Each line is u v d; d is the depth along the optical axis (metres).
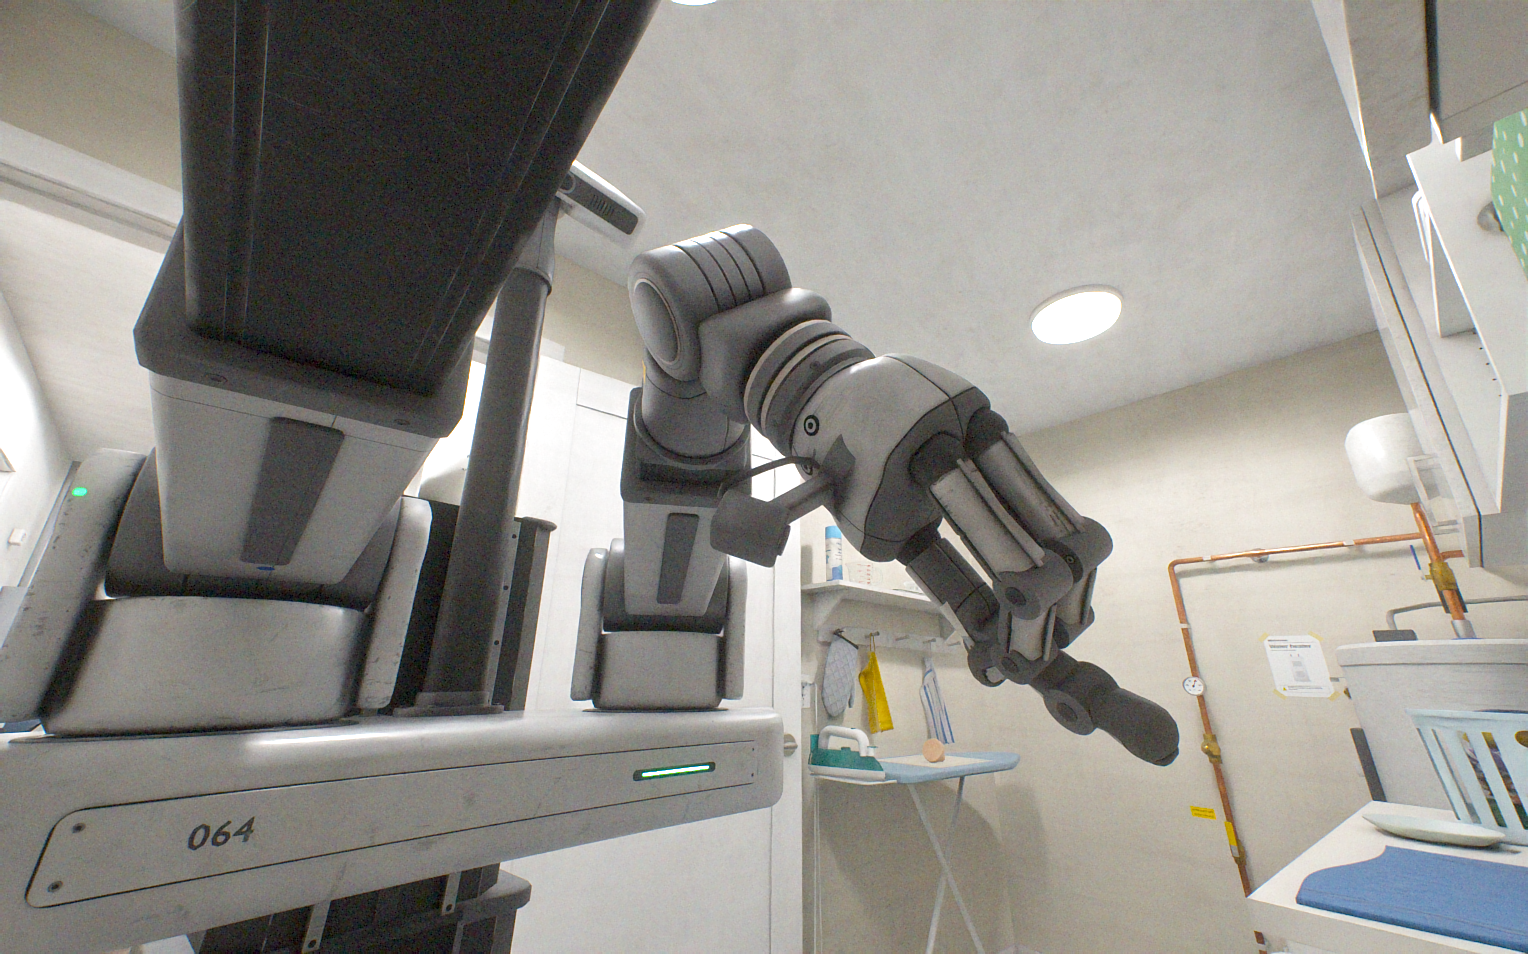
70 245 2.391
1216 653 2.409
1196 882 2.318
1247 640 2.351
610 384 1.830
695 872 1.629
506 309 0.686
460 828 0.394
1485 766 1.180
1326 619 2.210
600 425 1.783
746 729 0.584
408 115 0.139
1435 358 1.205
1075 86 1.383
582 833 0.452
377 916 0.553
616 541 0.647
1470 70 0.250
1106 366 2.529
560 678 1.539
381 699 0.422
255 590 0.409
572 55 0.130
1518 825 1.147
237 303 0.190
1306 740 2.183
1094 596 2.770
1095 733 2.652
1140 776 2.504
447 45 0.126
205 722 0.350
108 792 0.299
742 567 0.662
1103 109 1.436
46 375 3.349
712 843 1.676
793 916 1.764
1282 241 1.851
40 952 0.281
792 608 2.039
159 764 0.313
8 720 0.329
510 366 0.665
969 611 0.235
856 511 0.231
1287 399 2.428
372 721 0.462
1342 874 0.858
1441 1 0.226
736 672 0.620
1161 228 1.792
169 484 0.276
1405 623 2.077
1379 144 0.281
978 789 2.812
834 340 0.247
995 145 1.521
